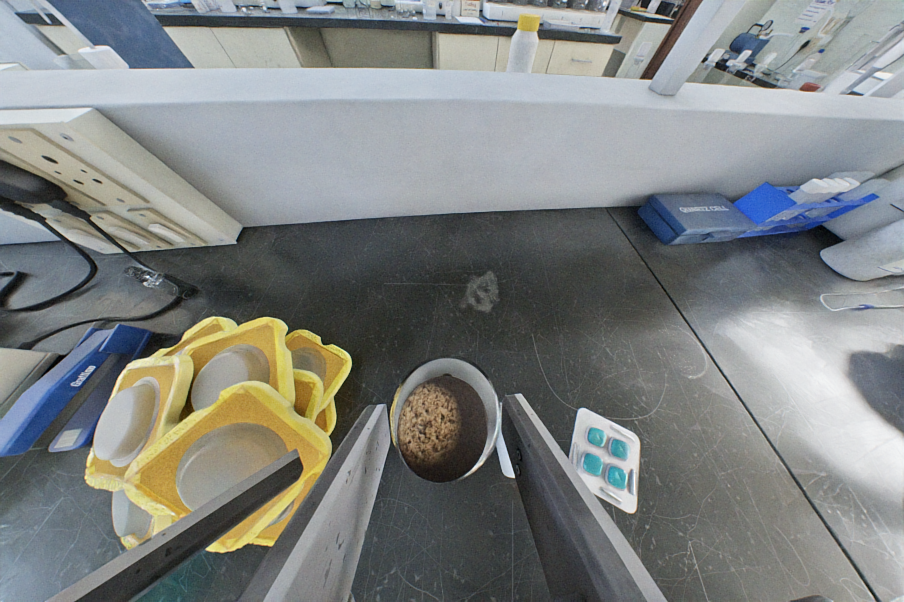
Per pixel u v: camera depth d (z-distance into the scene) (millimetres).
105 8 340
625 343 249
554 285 287
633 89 265
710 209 336
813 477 188
